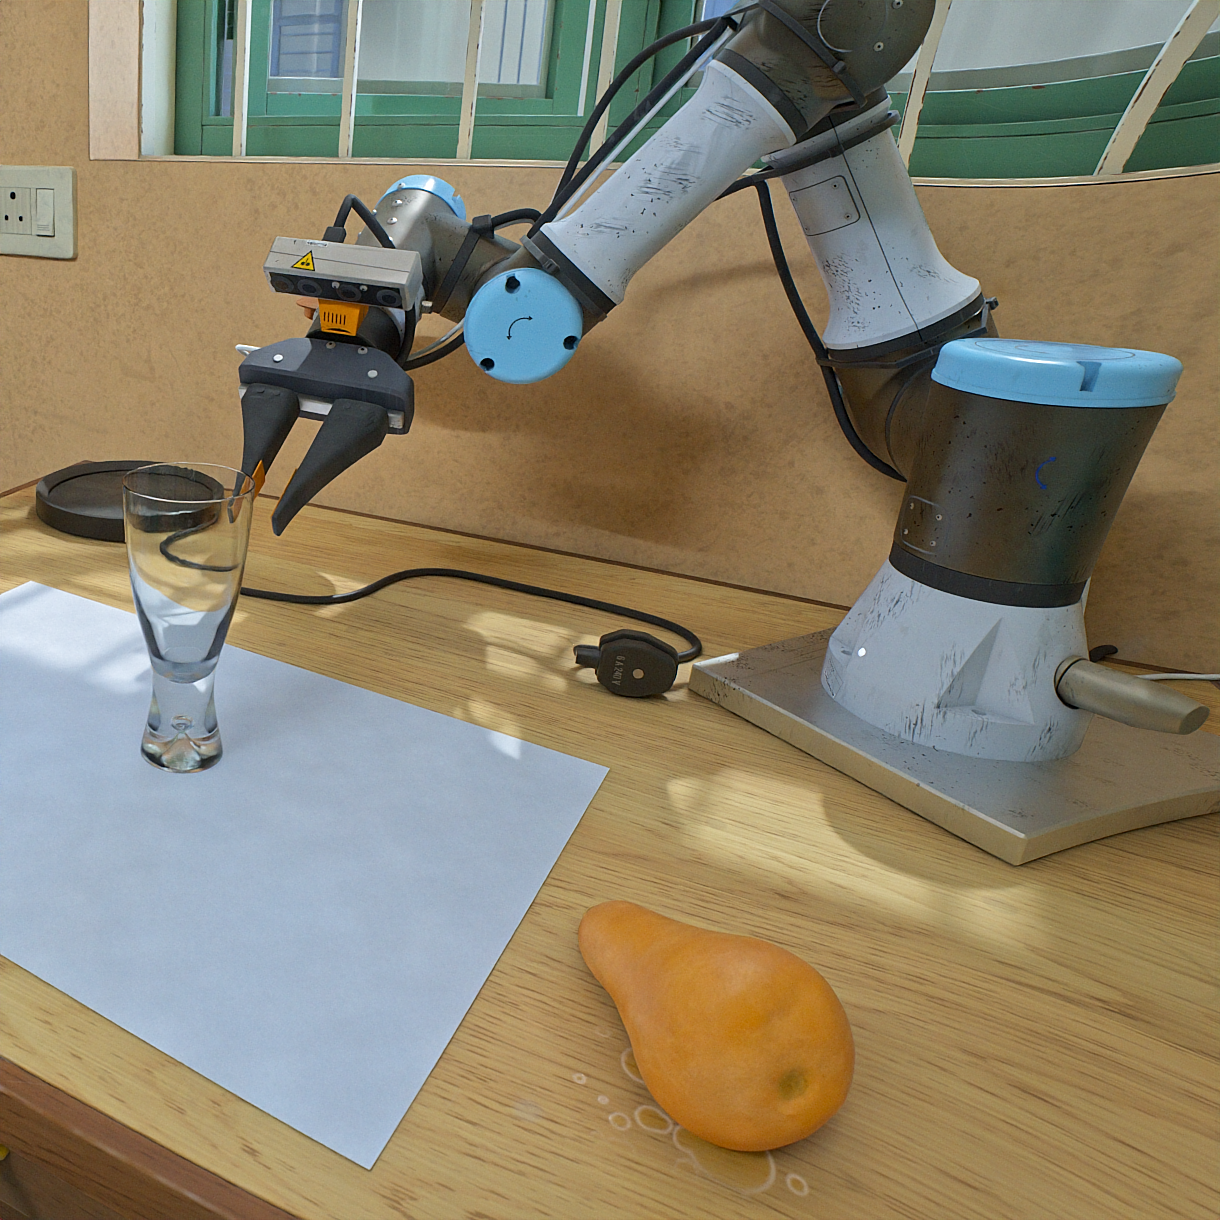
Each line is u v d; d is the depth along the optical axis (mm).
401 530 910
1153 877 477
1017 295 668
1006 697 529
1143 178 674
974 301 596
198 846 491
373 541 883
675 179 551
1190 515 659
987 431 510
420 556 852
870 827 507
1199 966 430
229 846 492
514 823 512
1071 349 521
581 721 606
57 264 1075
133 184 1001
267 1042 384
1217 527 656
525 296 573
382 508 958
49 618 728
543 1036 387
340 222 636
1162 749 547
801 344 745
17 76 1037
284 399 637
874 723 565
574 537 873
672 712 617
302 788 537
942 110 793
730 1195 322
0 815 512
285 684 641
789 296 665
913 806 516
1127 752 542
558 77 1151
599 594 782
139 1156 339
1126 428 489
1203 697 639
